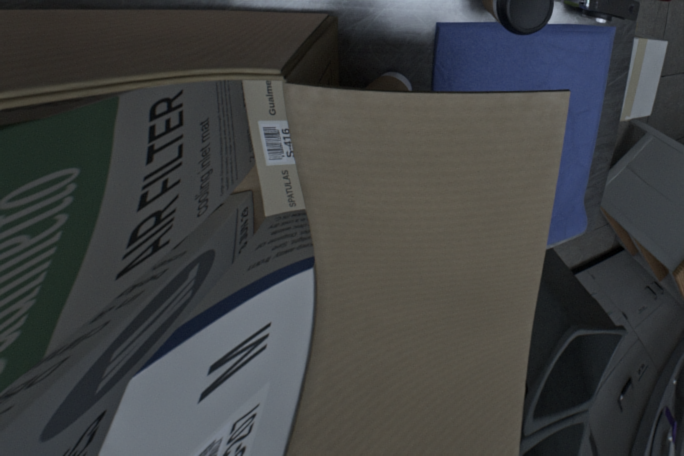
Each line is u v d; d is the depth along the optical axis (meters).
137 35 0.132
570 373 0.822
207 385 0.171
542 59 0.430
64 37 0.127
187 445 0.174
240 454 0.189
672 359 1.285
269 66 0.123
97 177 0.132
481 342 0.188
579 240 1.924
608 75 0.510
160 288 0.182
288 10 0.261
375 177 0.145
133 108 0.135
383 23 0.318
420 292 0.163
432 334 0.171
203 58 0.112
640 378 1.226
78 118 0.123
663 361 1.290
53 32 0.133
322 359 0.146
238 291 0.175
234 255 0.230
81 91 0.092
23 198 0.120
